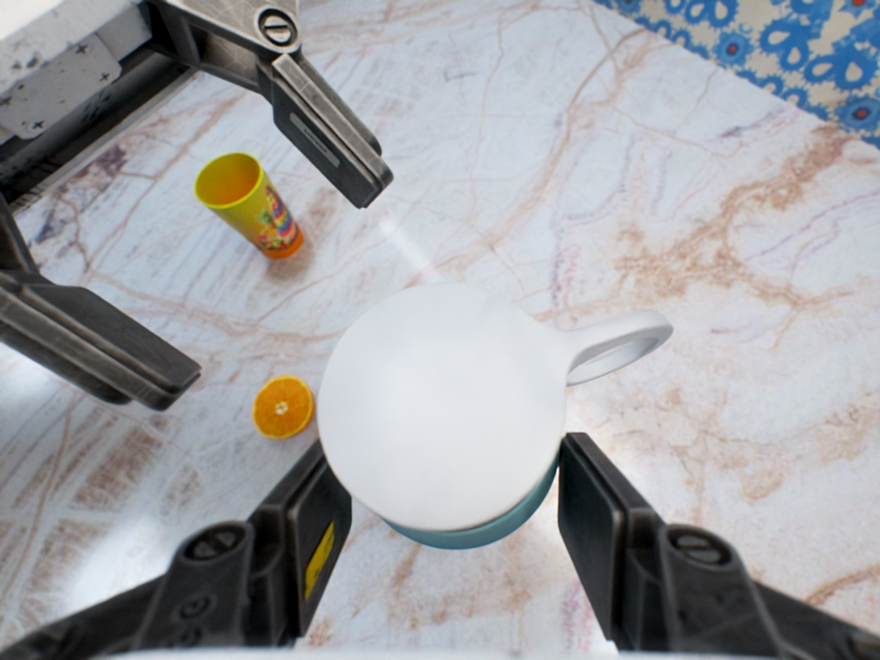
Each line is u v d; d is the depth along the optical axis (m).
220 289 0.511
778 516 0.369
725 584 0.055
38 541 0.410
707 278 0.466
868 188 0.496
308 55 0.680
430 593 0.367
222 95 0.657
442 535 0.094
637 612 0.066
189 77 0.116
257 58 0.098
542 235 0.506
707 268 0.471
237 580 0.056
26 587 0.394
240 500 0.411
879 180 0.499
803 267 0.462
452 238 0.514
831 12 0.468
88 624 0.054
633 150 0.547
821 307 0.442
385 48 0.672
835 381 0.411
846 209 0.487
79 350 0.080
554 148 0.559
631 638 0.068
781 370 0.419
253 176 0.462
